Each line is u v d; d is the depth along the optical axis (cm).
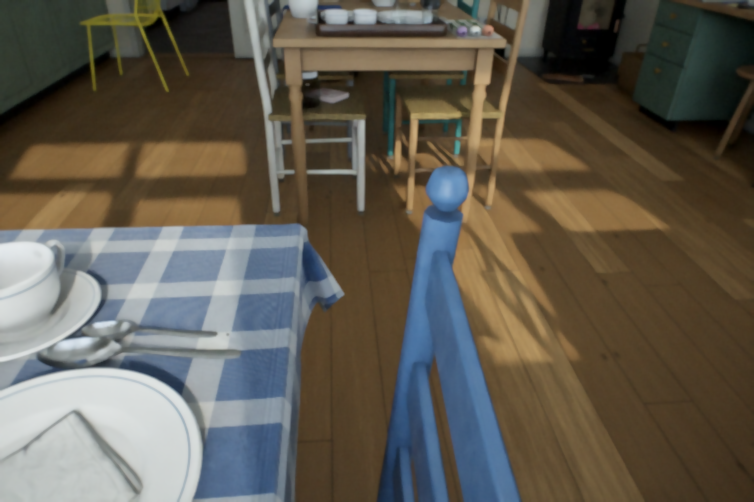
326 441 127.8
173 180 253.6
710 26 292.8
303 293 68.8
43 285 46.0
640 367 151.1
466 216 220.0
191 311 51.6
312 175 261.3
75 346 46.3
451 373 33.0
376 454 124.9
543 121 340.1
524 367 150.4
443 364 35.4
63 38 377.4
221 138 303.3
